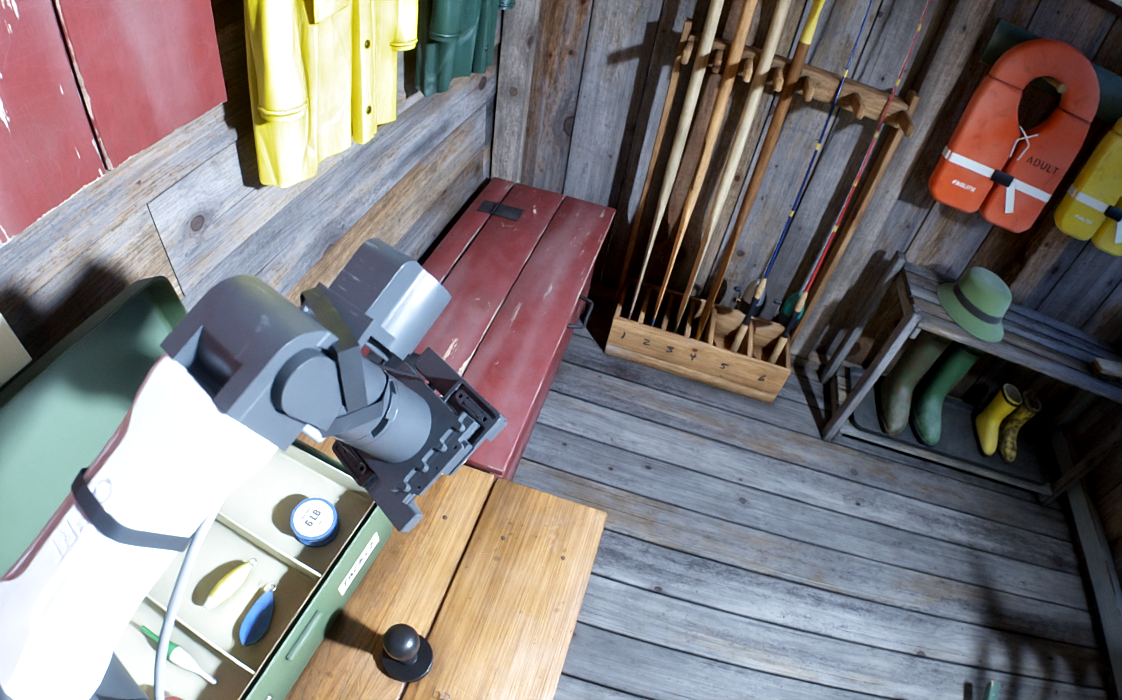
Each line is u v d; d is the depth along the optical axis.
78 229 0.521
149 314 0.565
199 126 0.655
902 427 1.766
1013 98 1.158
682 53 1.311
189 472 0.241
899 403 1.789
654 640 1.336
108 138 0.413
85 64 0.363
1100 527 1.543
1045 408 1.933
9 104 0.312
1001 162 1.269
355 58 0.751
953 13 1.171
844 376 1.976
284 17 0.568
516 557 0.698
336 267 1.145
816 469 1.770
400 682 0.570
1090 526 1.567
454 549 0.693
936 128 1.436
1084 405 1.785
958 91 1.345
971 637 1.392
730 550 1.537
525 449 1.687
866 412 1.862
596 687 1.239
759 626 1.386
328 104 0.756
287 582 0.567
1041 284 1.621
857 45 1.364
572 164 1.883
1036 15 1.137
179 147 0.633
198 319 0.264
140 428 0.239
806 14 1.354
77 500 0.221
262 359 0.250
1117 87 1.099
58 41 0.332
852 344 1.890
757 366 1.843
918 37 1.292
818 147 1.441
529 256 1.592
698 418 1.856
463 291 1.452
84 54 0.358
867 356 2.050
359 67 0.760
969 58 1.277
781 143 1.626
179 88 0.470
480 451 1.135
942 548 1.602
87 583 0.211
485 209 1.716
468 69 1.172
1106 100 1.131
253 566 0.571
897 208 1.638
